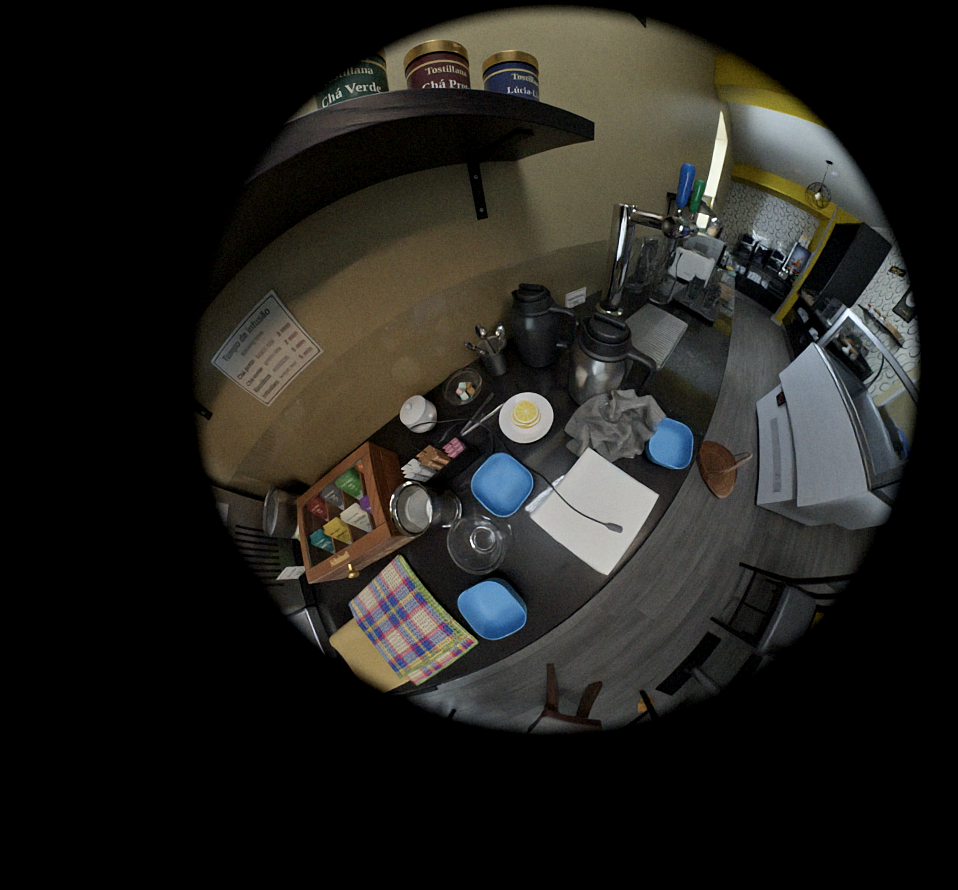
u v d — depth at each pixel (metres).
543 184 0.307
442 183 0.189
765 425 0.966
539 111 0.080
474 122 0.071
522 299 0.348
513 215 0.323
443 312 0.358
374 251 0.185
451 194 0.214
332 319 0.180
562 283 0.579
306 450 0.188
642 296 0.745
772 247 1.859
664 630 0.321
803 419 0.565
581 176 0.342
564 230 0.441
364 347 0.254
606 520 0.228
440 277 0.306
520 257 0.412
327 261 0.130
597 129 0.244
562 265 0.527
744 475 0.870
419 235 0.226
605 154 0.319
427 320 0.339
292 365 0.135
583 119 0.104
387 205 0.154
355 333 0.227
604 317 0.271
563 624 0.442
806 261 1.210
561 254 0.495
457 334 0.418
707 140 0.479
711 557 0.573
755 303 2.599
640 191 0.512
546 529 0.223
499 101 0.058
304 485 0.183
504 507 0.263
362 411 0.302
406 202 0.173
